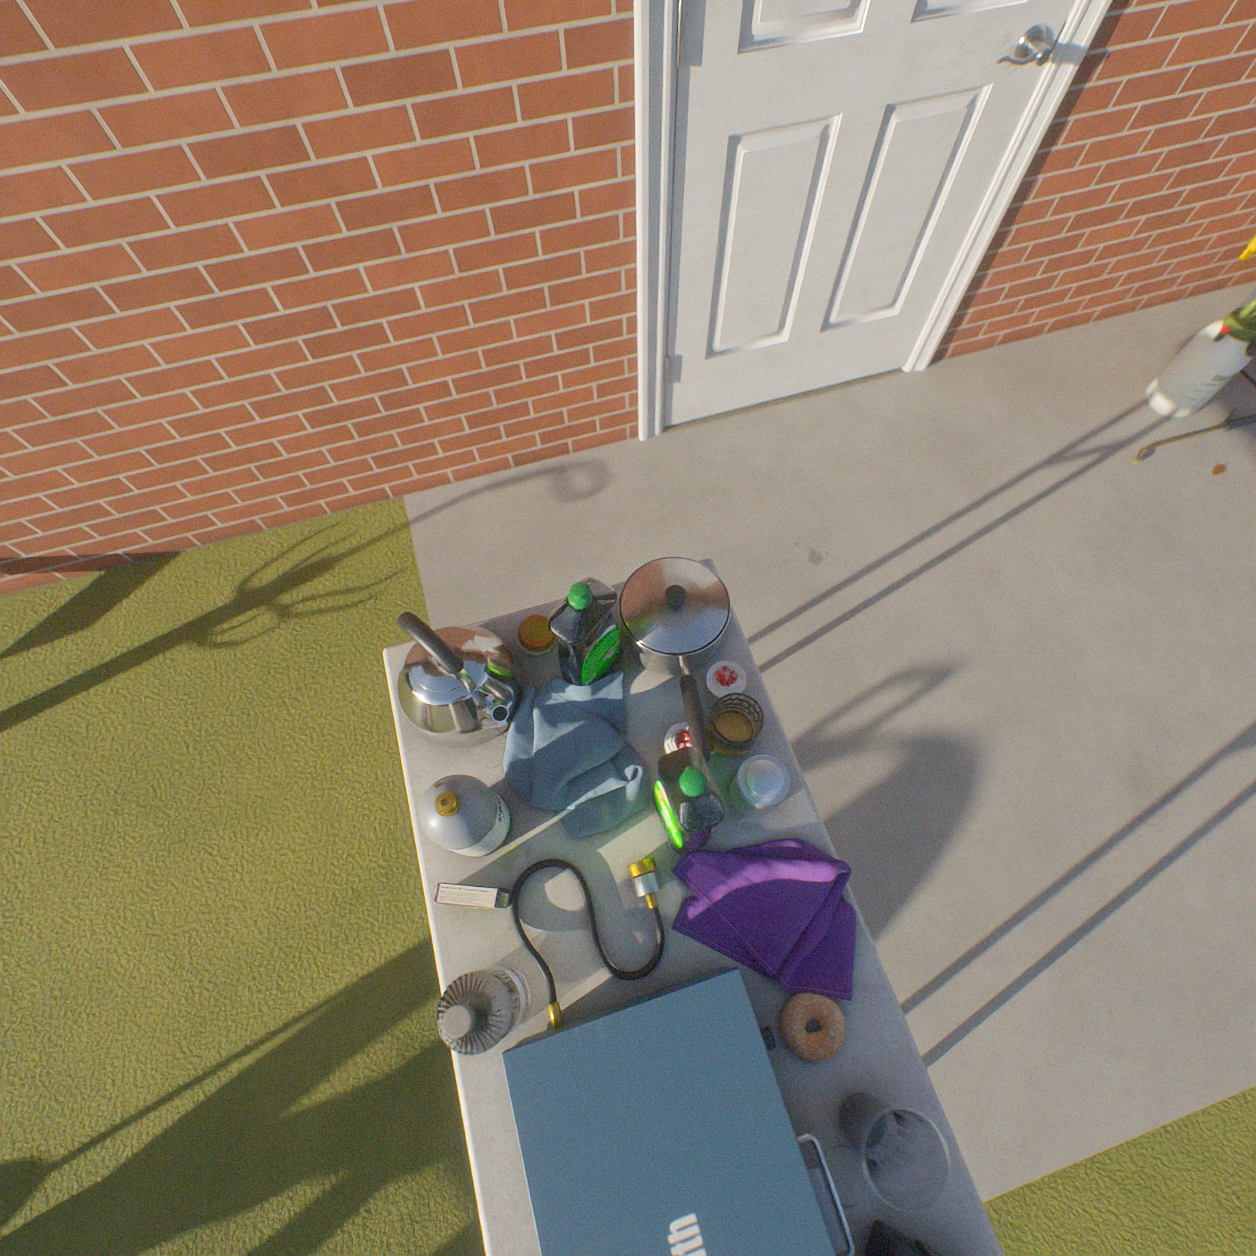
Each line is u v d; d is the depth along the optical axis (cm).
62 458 159.3
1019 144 161.1
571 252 151.9
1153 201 193.1
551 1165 71.8
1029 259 198.6
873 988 87.3
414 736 101.8
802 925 88.0
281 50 106.2
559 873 93.5
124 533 186.1
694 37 121.7
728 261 167.3
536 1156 72.1
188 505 184.1
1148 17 144.2
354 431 178.7
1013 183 170.3
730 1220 69.7
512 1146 80.6
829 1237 69.1
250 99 110.5
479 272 149.4
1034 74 147.8
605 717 102.5
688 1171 71.5
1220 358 196.6
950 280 195.1
